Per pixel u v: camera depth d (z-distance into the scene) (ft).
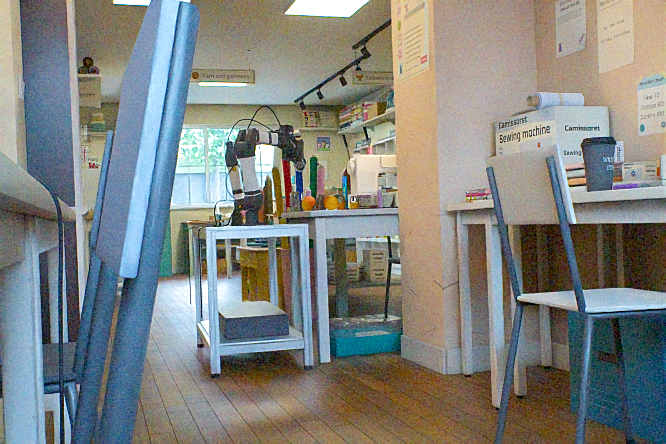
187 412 9.267
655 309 6.065
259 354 13.158
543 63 11.174
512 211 6.727
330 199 12.503
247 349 11.384
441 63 10.910
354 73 26.998
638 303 6.075
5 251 2.593
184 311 20.270
